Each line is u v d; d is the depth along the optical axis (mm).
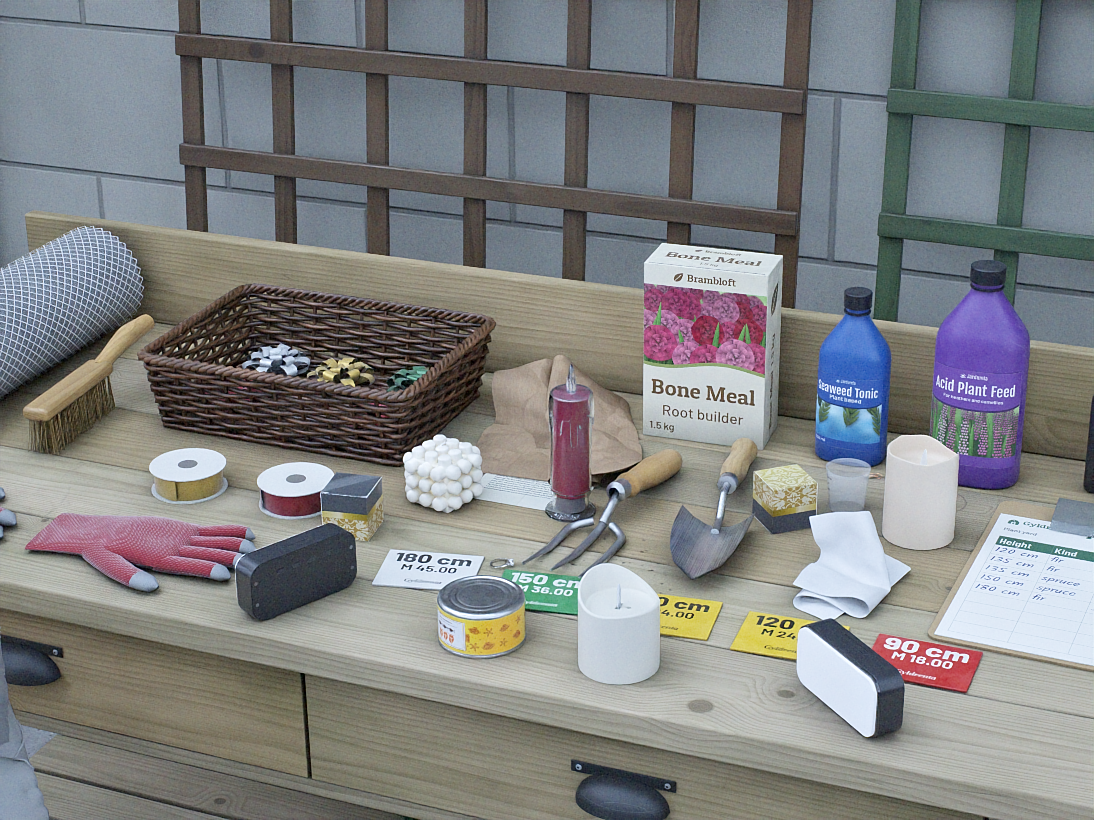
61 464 2371
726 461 2280
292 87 2862
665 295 2349
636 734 1884
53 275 2588
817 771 1824
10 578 2121
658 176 2769
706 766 1897
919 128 2607
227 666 2074
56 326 2558
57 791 2861
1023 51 2485
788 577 2105
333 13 2863
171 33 2975
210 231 3079
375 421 2323
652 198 2690
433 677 1948
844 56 2609
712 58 2677
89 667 2148
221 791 2858
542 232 2867
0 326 2473
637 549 2165
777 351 2394
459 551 2165
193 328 2523
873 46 2590
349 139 2929
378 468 2352
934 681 1913
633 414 2481
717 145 2720
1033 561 2121
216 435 2434
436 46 2822
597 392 2455
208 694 2099
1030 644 1969
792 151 2611
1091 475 2261
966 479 2284
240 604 2035
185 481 2263
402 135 2894
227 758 2122
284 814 2807
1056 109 2478
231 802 2834
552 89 2696
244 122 2984
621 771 1934
